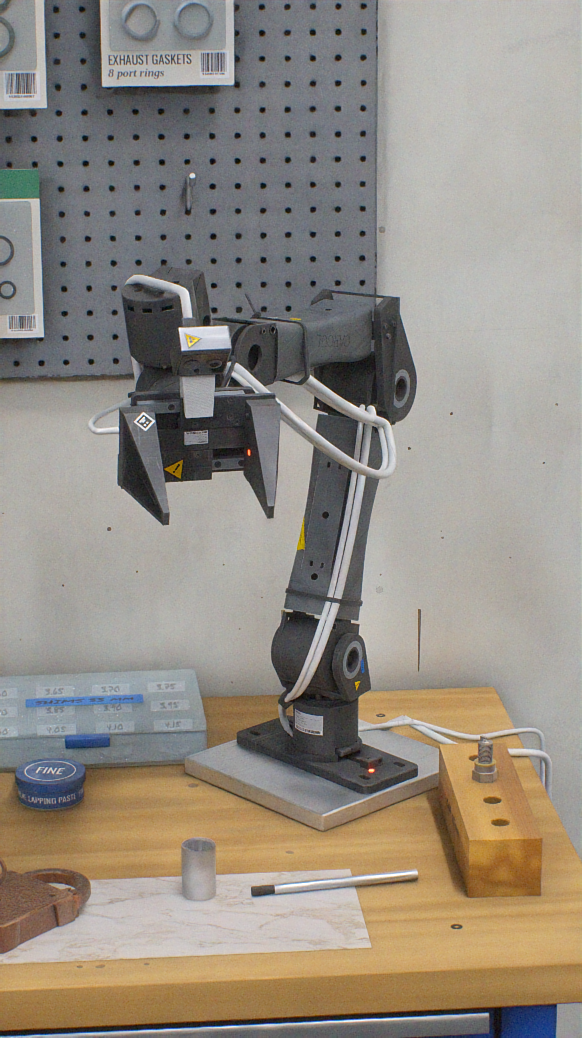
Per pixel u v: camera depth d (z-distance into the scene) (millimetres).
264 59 2384
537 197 2451
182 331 1876
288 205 2408
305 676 2255
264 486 1882
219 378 2033
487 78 2411
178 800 2288
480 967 1957
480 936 2008
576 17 2402
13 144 2365
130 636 2544
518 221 2456
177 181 2391
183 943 1995
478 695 2559
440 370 2493
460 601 2568
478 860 2070
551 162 2442
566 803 2648
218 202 2401
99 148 2374
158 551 2520
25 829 2223
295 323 2130
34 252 2372
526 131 2430
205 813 2258
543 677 2603
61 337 2425
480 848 2067
